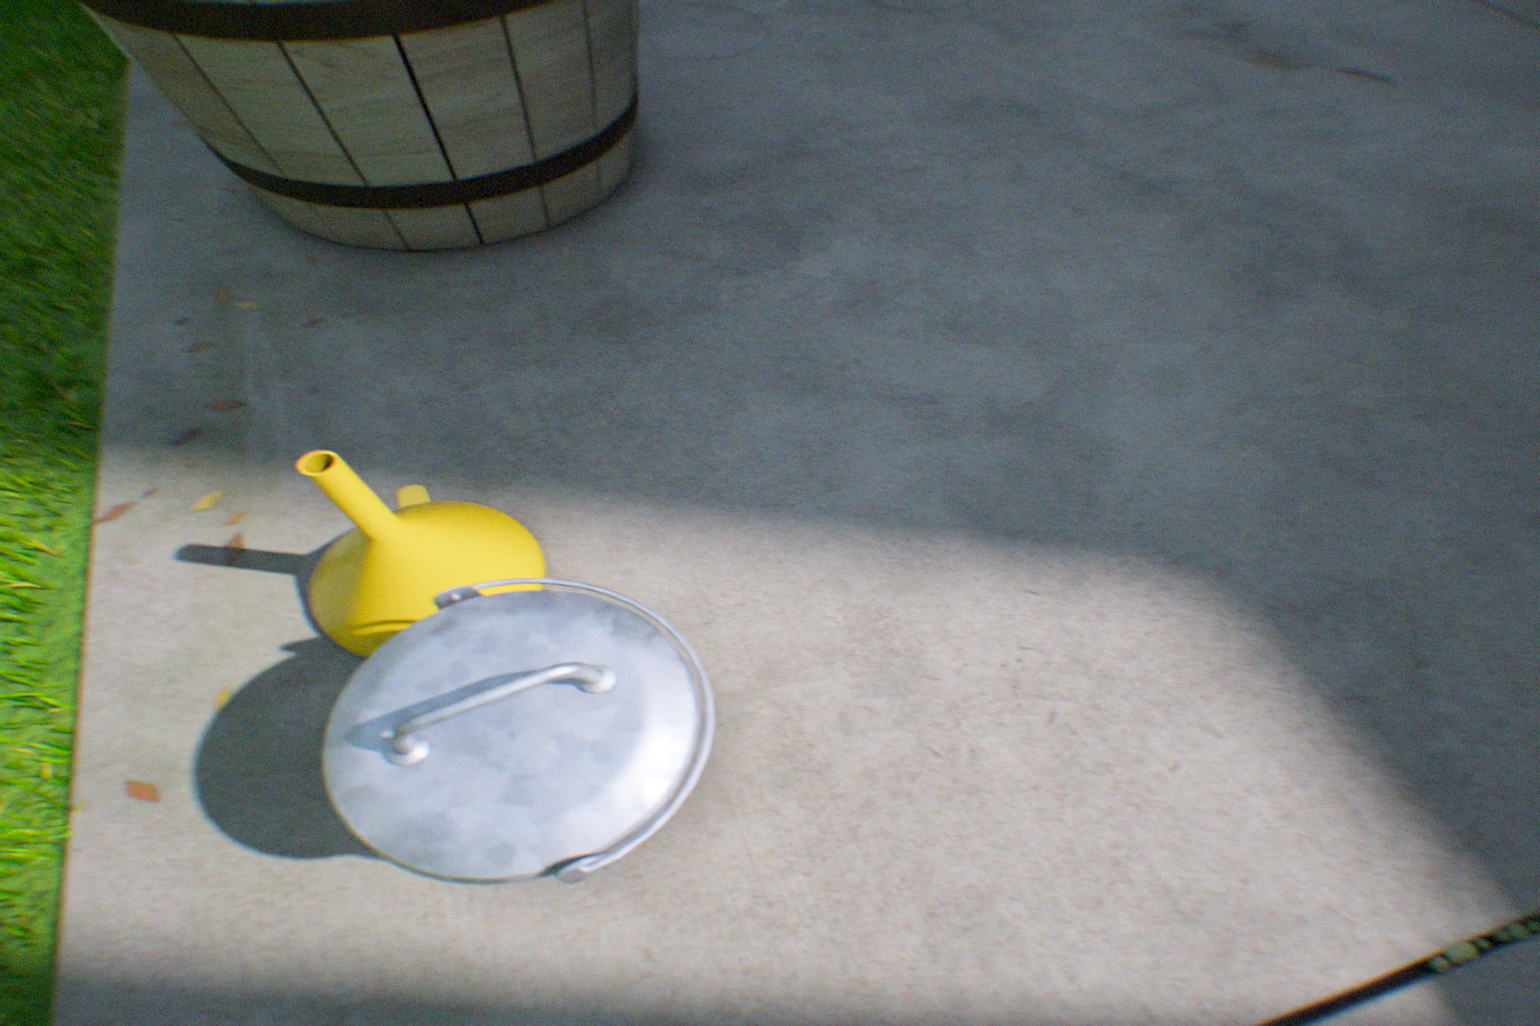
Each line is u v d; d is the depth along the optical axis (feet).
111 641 1.911
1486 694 1.840
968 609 1.970
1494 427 2.338
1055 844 1.641
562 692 1.297
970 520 2.132
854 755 1.751
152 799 1.687
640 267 2.772
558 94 2.448
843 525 2.121
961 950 1.526
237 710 1.809
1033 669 1.874
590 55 2.439
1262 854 1.630
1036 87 3.549
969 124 3.356
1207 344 2.549
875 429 2.326
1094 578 2.024
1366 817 1.674
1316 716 1.807
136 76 3.568
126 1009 1.466
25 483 2.175
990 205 3.004
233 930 1.543
